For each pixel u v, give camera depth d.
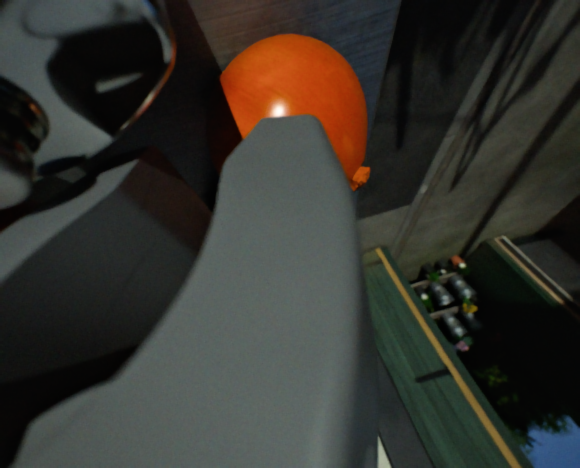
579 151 2.110
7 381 0.052
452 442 1.785
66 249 0.062
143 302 0.080
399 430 0.311
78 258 0.064
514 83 1.428
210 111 0.118
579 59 1.439
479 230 2.832
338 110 0.106
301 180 0.051
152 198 0.082
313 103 0.102
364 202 1.881
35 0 0.051
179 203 0.095
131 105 0.065
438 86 1.305
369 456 0.069
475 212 2.475
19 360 0.054
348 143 0.113
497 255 2.993
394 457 0.301
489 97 1.448
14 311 0.054
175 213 0.092
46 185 0.170
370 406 0.052
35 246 0.058
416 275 3.492
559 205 2.817
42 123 0.064
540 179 2.296
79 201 0.069
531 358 3.083
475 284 3.432
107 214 0.069
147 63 0.060
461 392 1.906
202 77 0.145
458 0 1.053
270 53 0.105
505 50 1.278
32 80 0.058
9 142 0.060
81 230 0.064
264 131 0.071
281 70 0.102
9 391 0.052
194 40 0.132
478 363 3.896
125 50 0.057
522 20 1.202
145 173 0.082
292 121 0.072
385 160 1.598
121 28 0.055
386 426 0.313
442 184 1.967
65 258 0.062
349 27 0.147
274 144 0.064
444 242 2.852
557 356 2.809
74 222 0.063
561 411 3.728
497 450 1.761
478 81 1.356
